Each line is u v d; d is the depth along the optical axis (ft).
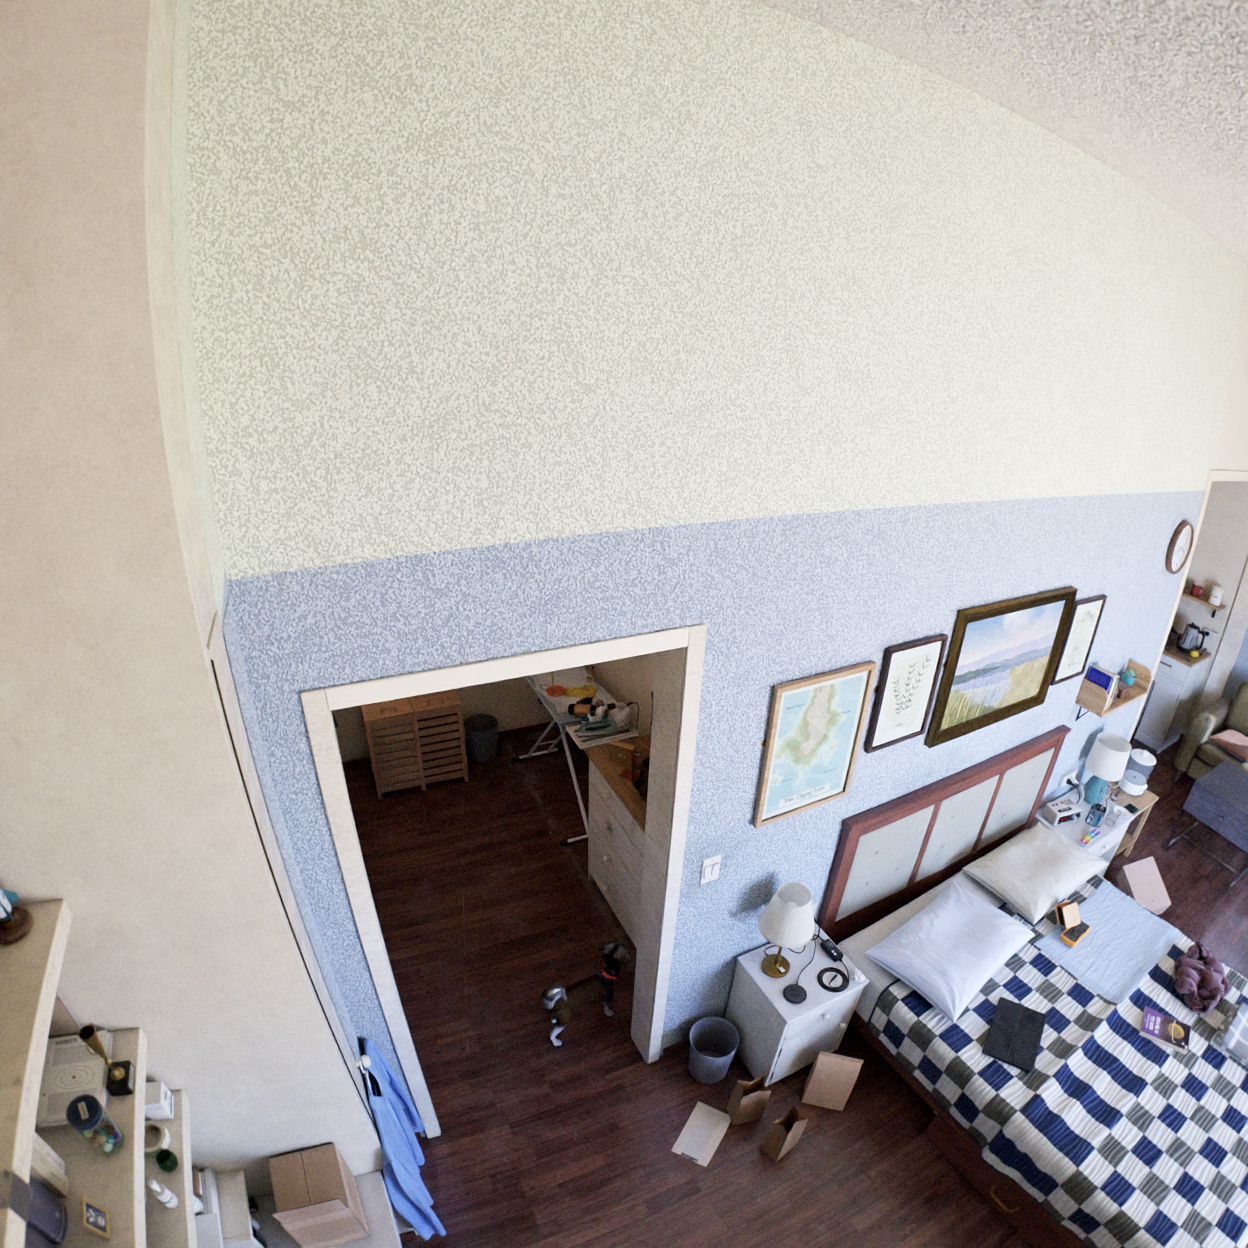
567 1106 8.228
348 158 3.556
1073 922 8.500
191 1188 3.502
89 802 3.137
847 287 5.408
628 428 5.108
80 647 2.860
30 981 2.671
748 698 6.751
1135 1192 4.946
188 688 3.191
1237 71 1.783
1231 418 9.829
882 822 8.611
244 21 2.909
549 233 4.274
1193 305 7.986
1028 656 8.880
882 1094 8.279
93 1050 3.144
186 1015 3.906
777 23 4.192
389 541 4.672
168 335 2.866
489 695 15.961
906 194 5.266
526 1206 6.870
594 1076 8.685
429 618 5.027
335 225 3.699
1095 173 6.139
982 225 5.748
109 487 2.676
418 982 10.008
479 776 15.144
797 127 4.627
